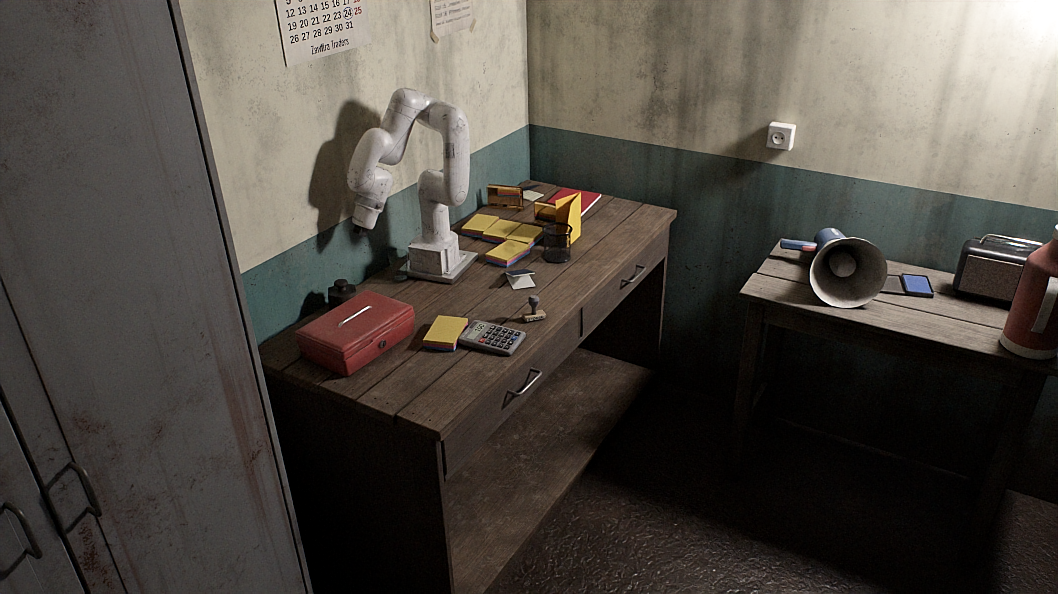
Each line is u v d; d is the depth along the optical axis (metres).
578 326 2.210
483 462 2.540
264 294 1.959
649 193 2.746
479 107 2.580
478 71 2.526
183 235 1.233
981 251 2.102
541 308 2.096
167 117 1.162
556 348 2.106
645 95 2.595
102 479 1.213
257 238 1.898
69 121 1.038
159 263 1.208
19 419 1.079
